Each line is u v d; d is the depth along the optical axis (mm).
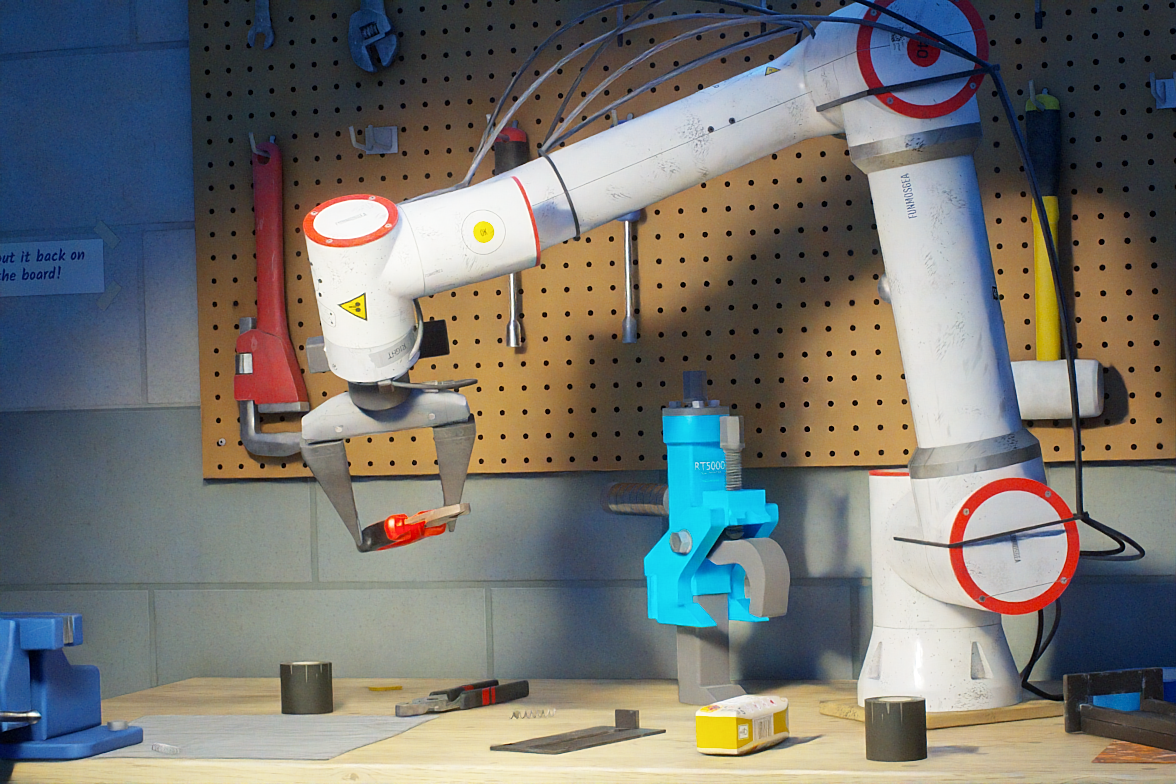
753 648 2979
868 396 2912
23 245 3240
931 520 2449
